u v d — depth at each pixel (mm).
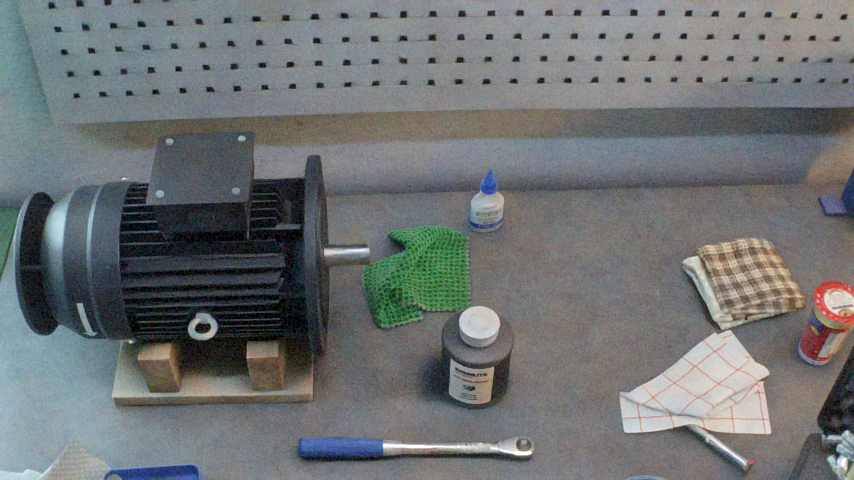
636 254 1455
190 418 1260
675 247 1465
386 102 1389
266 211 1168
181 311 1170
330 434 1248
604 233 1483
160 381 1242
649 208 1518
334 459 1224
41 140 1436
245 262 1153
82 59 1302
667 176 1557
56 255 1148
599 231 1485
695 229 1490
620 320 1373
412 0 1264
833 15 1302
